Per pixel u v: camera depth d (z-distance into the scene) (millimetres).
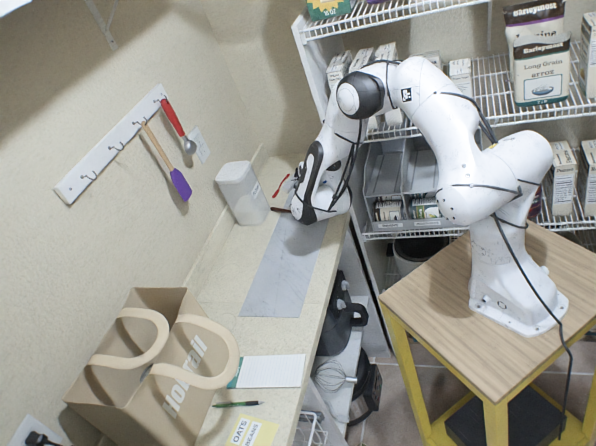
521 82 1126
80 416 1021
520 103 1163
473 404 1578
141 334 1157
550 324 958
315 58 1262
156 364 917
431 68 889
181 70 1452
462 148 837
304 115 1791
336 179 1272
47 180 981
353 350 1649
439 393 1900
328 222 1518
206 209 1540
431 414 1844
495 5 1354
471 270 1141
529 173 834
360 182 1634
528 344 950
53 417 957
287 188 1429
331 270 1346
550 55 1068
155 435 933
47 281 966
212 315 1357
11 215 899
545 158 845
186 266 1420
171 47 1410
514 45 1107
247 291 1388
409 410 1885
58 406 970
